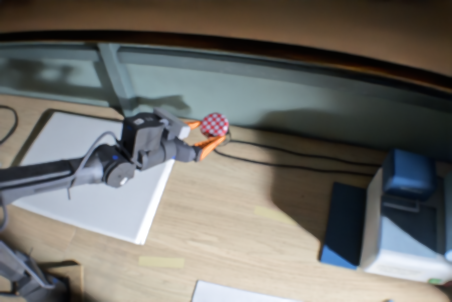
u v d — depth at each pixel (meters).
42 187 0.446
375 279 0.655
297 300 0.646
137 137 0.559
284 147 0.899
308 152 0.885
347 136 0.878
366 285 0.649
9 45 0.903
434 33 0.195
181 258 0.720
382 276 0.657
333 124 0.855
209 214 0.787
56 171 0.467
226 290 0.669
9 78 1.054
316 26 0.228
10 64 0.984
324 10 0.213
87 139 0.940
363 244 0.681
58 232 0.768
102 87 0.973
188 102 0.934
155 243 0.746
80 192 0.826
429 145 0.809
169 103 0.959
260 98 0.850
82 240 0.754
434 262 0.549
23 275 0.507
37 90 1.072
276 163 0.868
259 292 0.663
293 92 0.803
